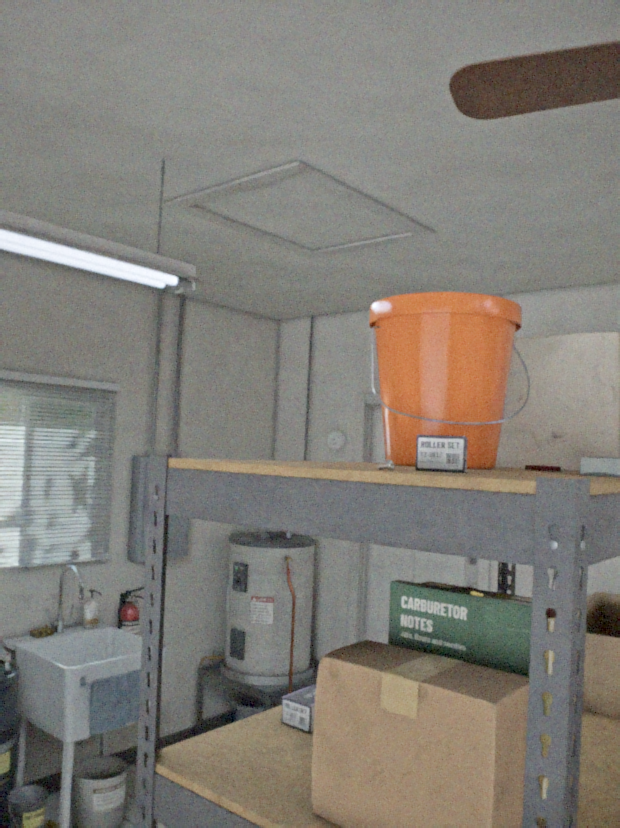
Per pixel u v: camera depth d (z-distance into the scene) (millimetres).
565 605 620
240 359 4637
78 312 3710
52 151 2166
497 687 756
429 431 1122
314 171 2232
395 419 1162
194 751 1016
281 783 929
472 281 3603
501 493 669
